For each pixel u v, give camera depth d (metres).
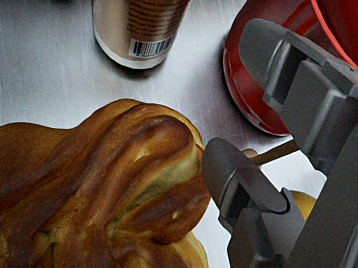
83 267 0.143
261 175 0.142
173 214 0.168
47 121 0.185
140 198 0.172
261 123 0.244
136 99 0.214
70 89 0.195
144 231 0.163
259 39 0.125
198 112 0.236
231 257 0.122
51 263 0.143
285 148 0.175
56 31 0.197
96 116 0.174
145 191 0.172
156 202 0.166
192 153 0.192
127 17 0.156
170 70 0.231
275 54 0.119
